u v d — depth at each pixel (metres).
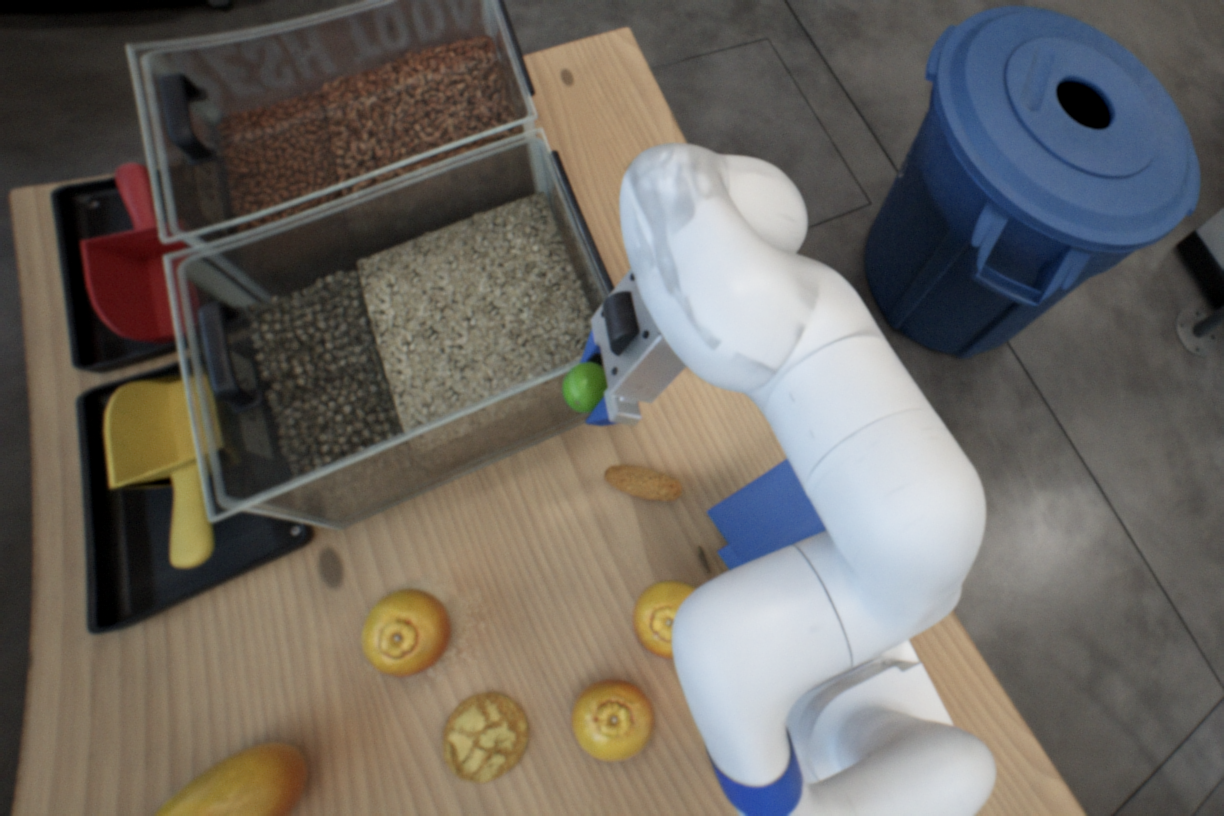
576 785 0.549
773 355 0.359
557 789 0.542
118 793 0.469
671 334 0.365
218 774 0.446
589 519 0.681
